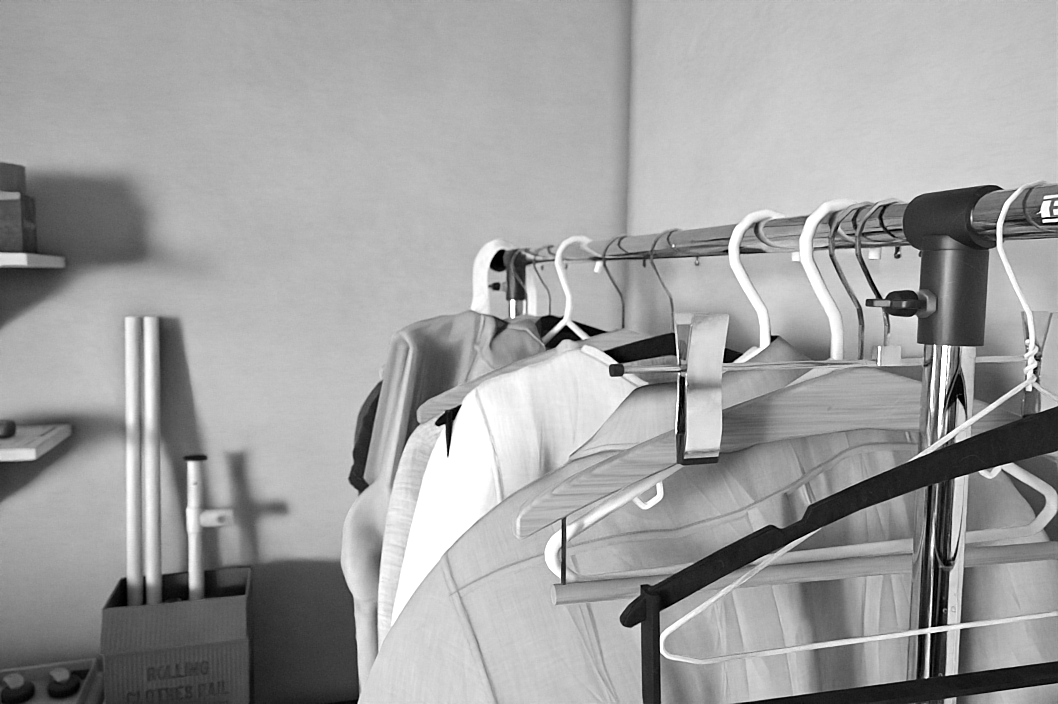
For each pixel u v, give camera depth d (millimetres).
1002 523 682
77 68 1455
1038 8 791
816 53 1125
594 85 1727
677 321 449
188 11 1497
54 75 1446
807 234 508
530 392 698
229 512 1517
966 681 348
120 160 1487
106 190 1485
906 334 967
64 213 1469
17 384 1472
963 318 418
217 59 1518
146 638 1342
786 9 1192
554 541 472
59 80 1449
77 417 1504
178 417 1553
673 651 528
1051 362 513
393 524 802
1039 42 790
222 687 1410
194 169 1523
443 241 1666
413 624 545
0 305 1454
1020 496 683
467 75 1650
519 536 454
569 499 458
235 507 1597
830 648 575
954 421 426
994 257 844
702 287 1451
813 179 1136
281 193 1570
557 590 464
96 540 1532
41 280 1468
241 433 1588
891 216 459
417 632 542
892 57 983
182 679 1391
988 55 848
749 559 317
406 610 554
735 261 593
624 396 717
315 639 1664
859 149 1042
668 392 566
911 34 952
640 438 559
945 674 438
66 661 1536
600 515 478
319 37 1565
